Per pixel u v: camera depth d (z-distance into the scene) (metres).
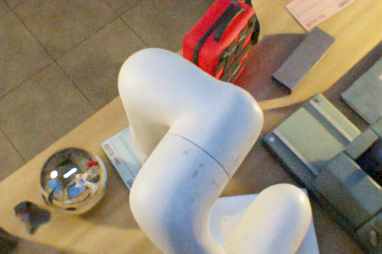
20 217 0.941
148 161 0.519
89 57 1.968
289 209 0.655
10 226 0.960
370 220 0.823
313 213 0.956
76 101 1.898
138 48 1.979
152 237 0.518
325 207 0.940
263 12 1.130
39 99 1.905
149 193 0.493
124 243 0.943
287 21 1.119
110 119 1.040
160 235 0.504
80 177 0.884
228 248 0.652
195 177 0.497
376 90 1.030
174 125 0.534
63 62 1.963
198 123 0.516
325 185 0.875
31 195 0.982
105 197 0.977
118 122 1.037
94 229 0.954
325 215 0.954
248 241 0.643
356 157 0.840
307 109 1.005
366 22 1.113
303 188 0.975
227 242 0.665
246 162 0.997
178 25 2.014
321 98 1.010
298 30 1.110
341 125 0.990
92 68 1.950
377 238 0.838
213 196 0.513
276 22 1.119
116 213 0.965
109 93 1.907
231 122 0.517
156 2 2.059
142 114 0.562
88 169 0.895
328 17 1.120
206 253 0.528
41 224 0.960
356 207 0.828
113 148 1.013
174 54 0.561
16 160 1.814
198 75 0.540
